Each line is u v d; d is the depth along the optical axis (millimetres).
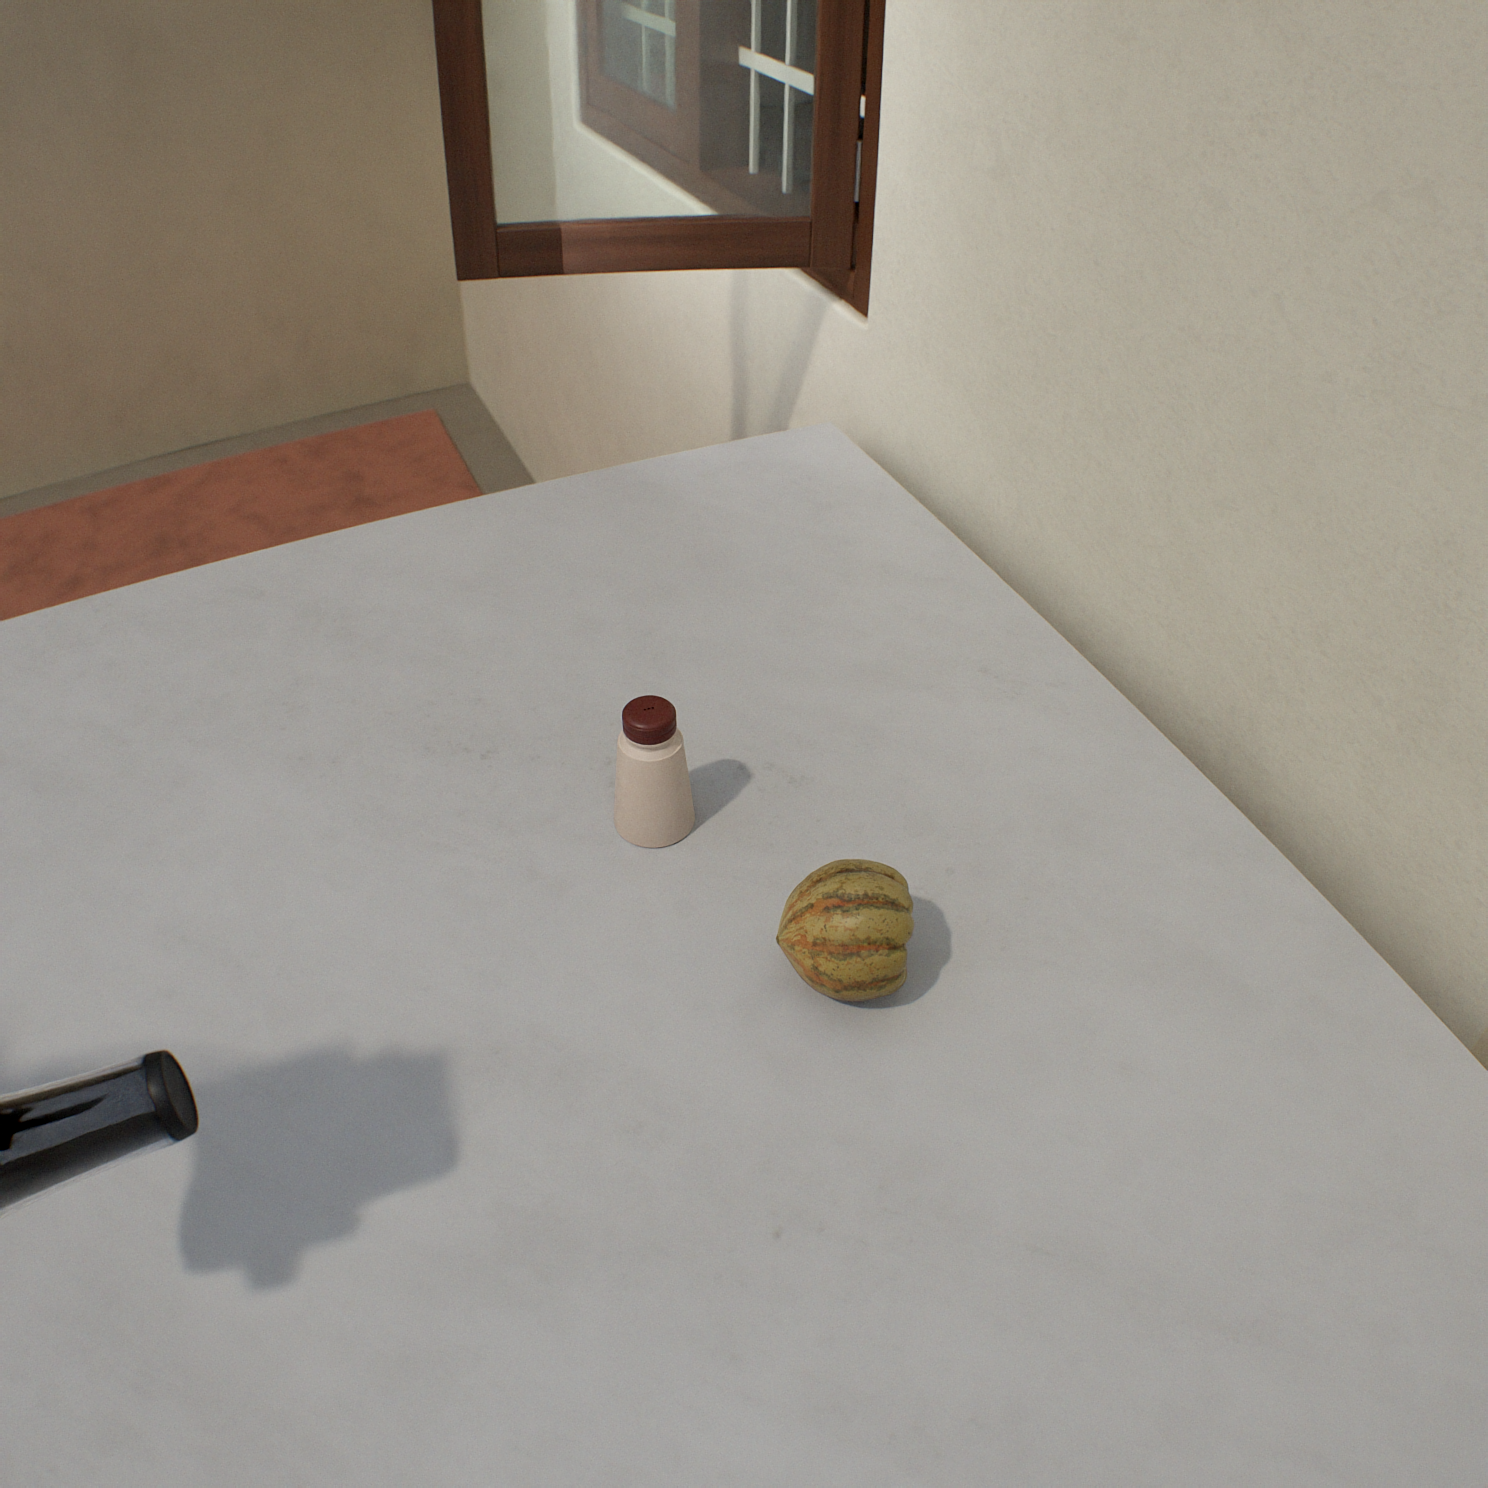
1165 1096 766
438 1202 706
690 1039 802
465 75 1211
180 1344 623
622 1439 600
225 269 3022
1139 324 973
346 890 892
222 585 1190
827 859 925
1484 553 725
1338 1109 753
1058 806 969
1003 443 1208
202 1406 596
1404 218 702
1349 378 789
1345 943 860
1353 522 825
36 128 2571
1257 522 917
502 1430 601
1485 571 728
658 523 1275
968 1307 660
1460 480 727
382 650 1110
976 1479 583
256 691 1065
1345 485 822
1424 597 783
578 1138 744
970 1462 590
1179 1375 622
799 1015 818
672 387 2017
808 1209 709
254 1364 619
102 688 1066
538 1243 688
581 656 1106
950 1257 684
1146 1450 590
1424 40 636
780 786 983
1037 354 1113
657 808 908
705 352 1846
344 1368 622
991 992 832
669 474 1352
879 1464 591
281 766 992
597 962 849
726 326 1748
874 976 774
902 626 1145
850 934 769
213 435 3288
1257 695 970
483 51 1205
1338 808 914
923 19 1100
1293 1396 607
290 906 879
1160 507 1019
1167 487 1003
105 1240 668
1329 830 929
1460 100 630
